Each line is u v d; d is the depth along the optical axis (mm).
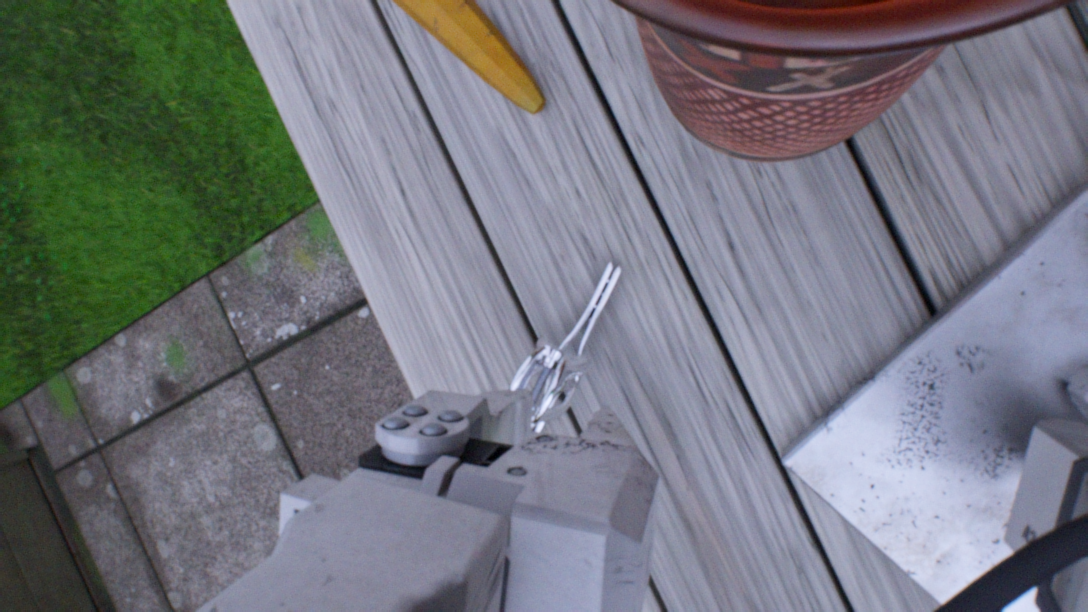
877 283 248
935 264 241
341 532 86
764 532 277
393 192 316
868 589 266
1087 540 57
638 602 120
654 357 283
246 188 1340
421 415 150
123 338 1532
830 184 249
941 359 234
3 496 1618
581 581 112
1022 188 228
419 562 81
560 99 281
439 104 301
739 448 276
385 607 72
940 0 65
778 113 141
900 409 241
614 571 111
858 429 247
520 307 308
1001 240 233
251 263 1360
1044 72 222
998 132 228
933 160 236
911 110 237
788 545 275
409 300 322
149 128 1408
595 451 141
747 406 274
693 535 289
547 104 284
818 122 148
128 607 1664
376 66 310
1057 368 222
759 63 108
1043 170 226
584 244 287
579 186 284
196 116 1358
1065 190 224
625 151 279
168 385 1497
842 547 267
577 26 274
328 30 316
